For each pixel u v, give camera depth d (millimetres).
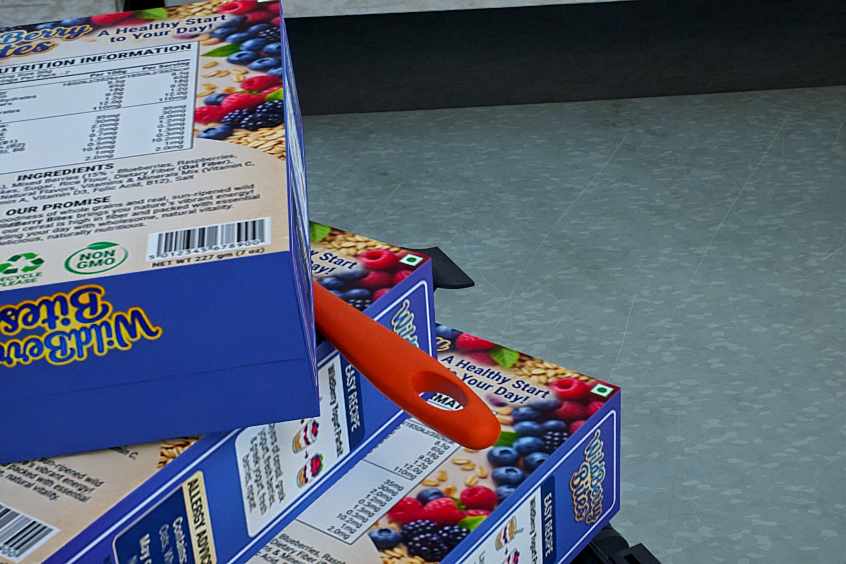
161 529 479
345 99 1088
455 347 622
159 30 591
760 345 858
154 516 475
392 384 489
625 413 810
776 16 1081
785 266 923
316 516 540
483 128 1074
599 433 589
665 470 773
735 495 757
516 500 549
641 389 827
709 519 743
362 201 995
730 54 1094
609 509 616
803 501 753
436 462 561
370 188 1008
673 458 780
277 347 461
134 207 476
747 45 1091
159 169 495
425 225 969
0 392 461
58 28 603
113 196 483
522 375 603
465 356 617
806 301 893
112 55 576
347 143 1059
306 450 534
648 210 979
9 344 452
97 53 579
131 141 514
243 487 509
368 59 1073
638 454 783
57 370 458
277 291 450
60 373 459
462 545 526
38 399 463
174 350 458
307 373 467
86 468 474
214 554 506
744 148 1043
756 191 996
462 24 1064
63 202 484
